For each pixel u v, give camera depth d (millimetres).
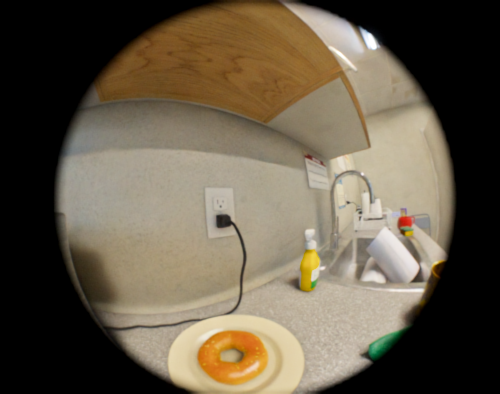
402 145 852
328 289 231
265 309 207
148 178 189
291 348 85
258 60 142
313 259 263
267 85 215
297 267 399
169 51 72
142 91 132
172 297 178
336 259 387
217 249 261
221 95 236
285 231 396
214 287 240
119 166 146
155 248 183
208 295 227
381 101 803
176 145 227
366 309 111
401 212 474
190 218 236
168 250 199
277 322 162
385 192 1241
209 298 227
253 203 333
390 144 1046
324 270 330
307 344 92
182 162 235
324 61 119
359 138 412
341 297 183
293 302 218
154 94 160
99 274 79
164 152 210
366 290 164
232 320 161
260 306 219
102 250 102
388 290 116
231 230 282
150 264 169
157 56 69
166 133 212
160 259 185
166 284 179
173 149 223
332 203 497
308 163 534
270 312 195
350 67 125
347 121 317
